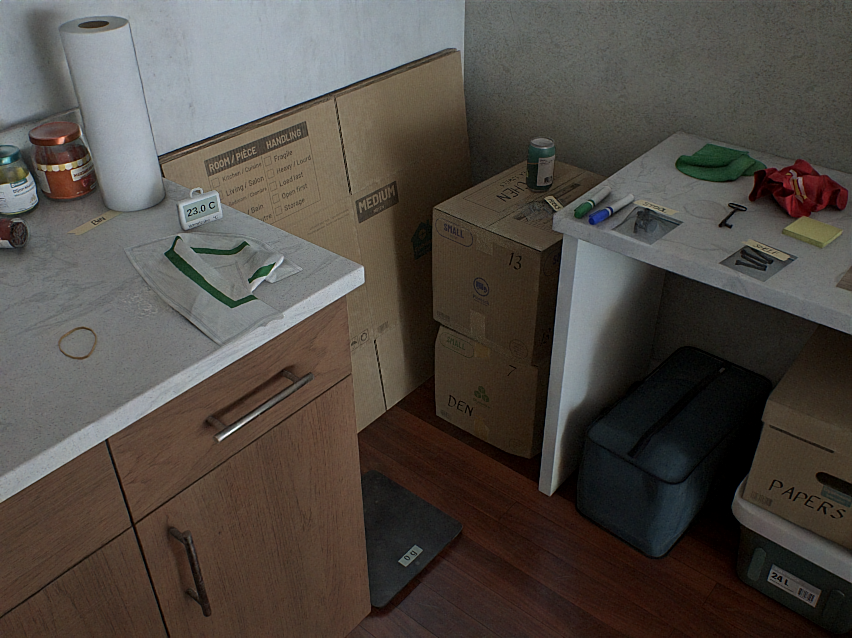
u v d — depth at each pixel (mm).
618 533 1893
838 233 1477
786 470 1563
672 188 1656
